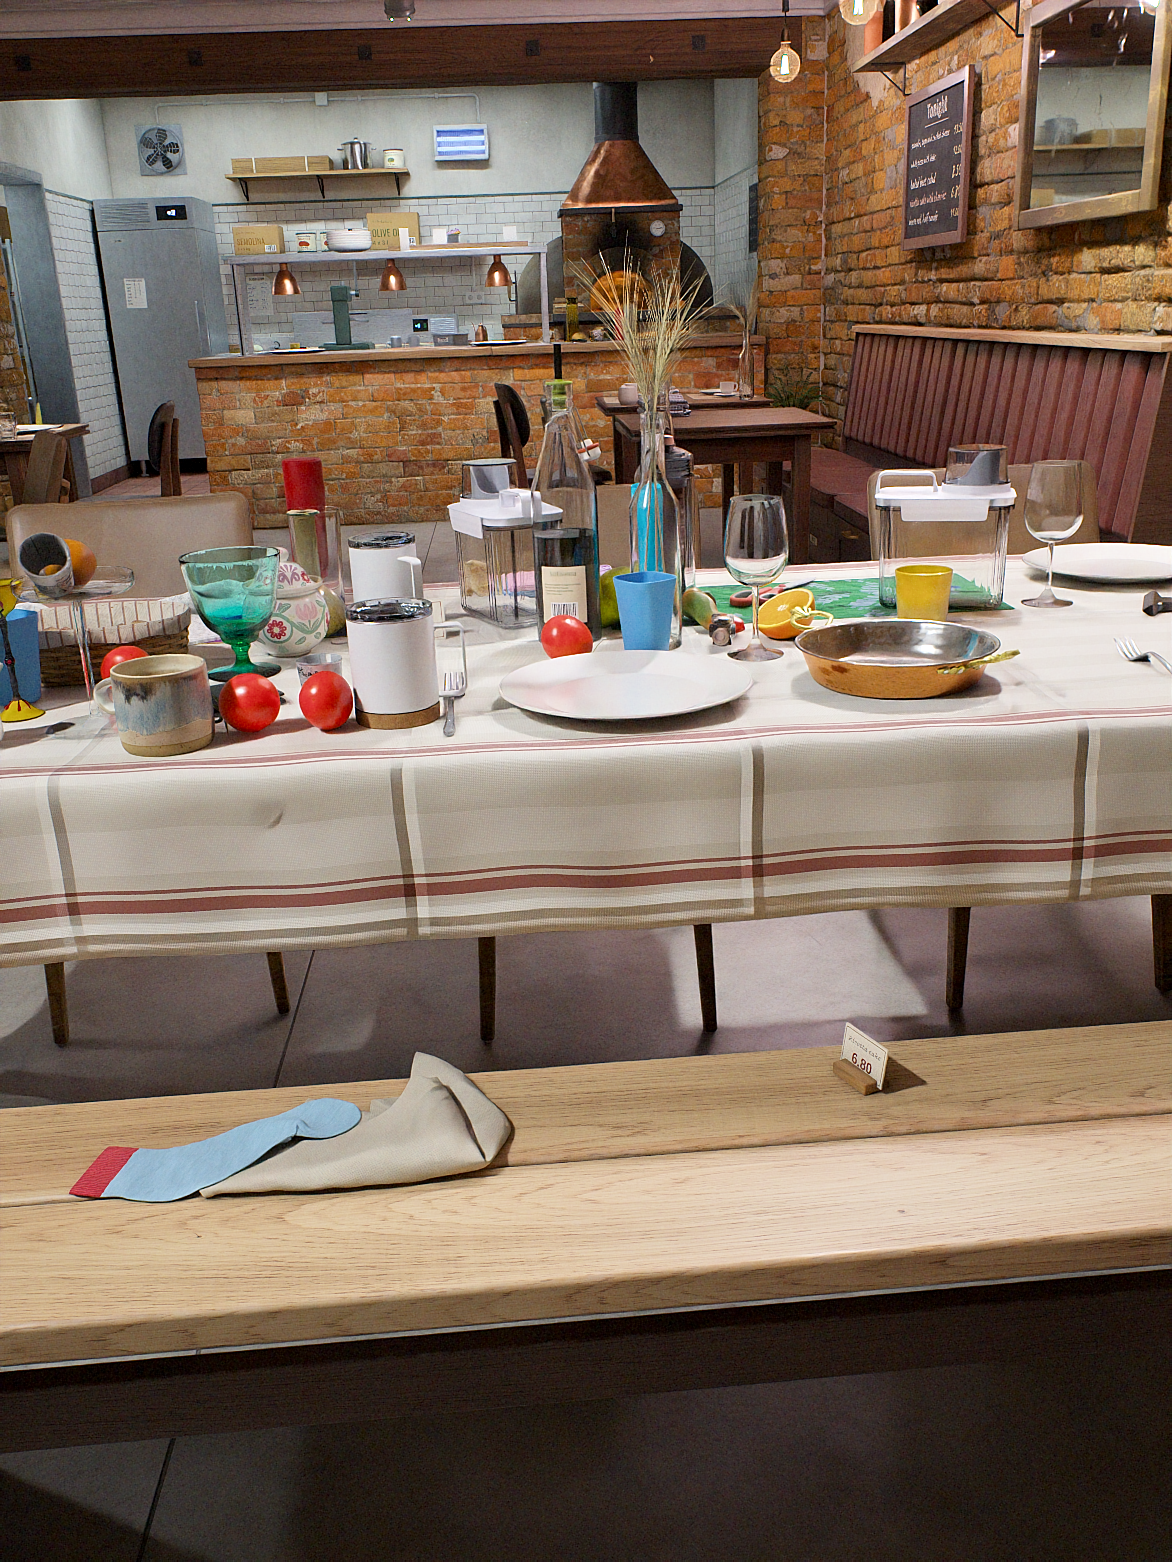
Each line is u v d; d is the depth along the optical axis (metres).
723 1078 1.322
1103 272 4.162
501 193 11.117
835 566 2.145
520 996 2.454
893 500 1.786
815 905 1.367
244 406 7.762
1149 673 1.504
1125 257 3.984
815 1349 1.283
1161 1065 1.315
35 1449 1.247
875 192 6.587
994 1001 2.373
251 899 1.326
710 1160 1.197
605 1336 1.261
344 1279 1.067
